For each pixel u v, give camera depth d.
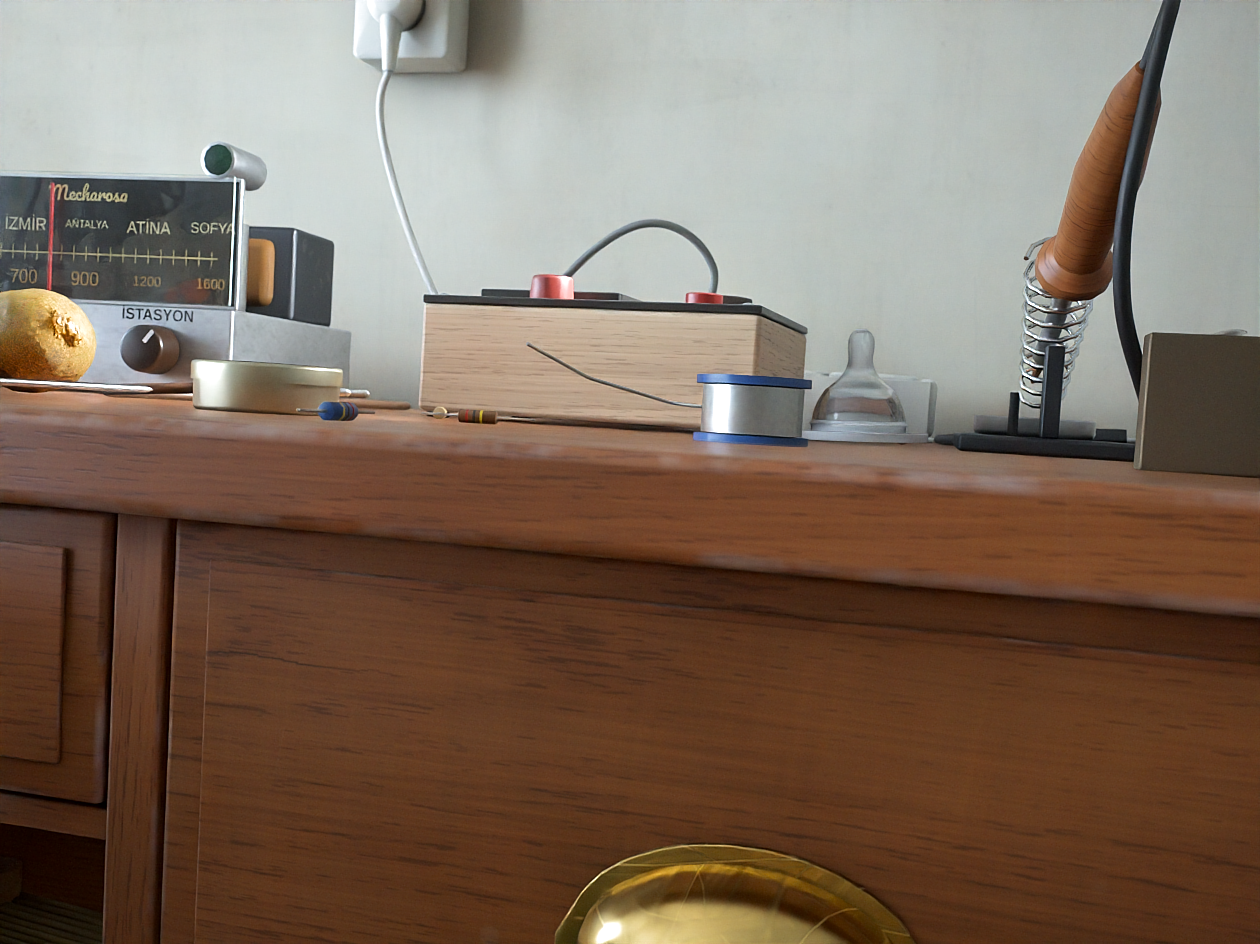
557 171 0.921
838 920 0.307
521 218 0.929
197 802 0.365
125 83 1.008
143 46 1.003
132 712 0.370
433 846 0.344
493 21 0.928
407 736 0.345
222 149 0.687
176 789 0.367
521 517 0.305
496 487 0.306
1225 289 0.812
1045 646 0.303
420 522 0.312
